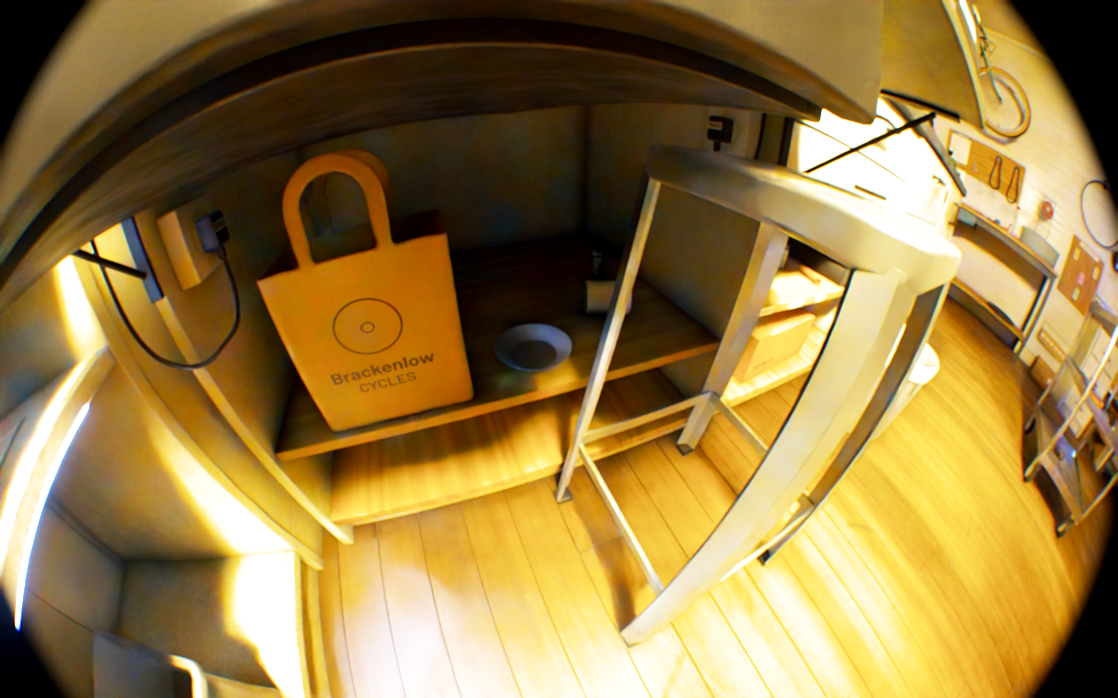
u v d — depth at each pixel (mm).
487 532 582
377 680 350
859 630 341
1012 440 533
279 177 477
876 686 236
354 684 336
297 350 319
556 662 402
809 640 363
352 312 323
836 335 132
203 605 294
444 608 465
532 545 564
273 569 388
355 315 326
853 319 122
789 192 134
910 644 265
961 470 535
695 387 668
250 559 389
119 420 181
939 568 358
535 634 439
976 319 1468
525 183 835
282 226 500
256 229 396
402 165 694
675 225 602
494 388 477
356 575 491
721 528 226
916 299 203
